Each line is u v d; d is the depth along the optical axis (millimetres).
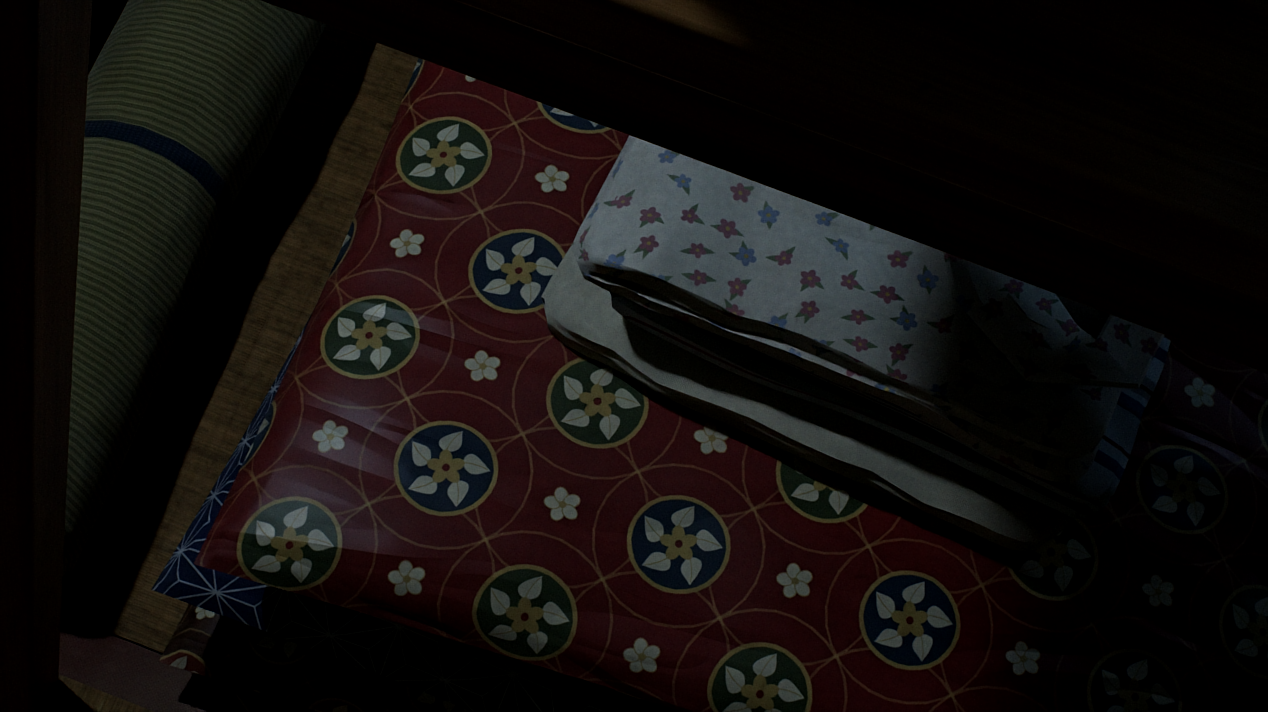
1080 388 1132
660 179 1154
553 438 1185
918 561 1178
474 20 724
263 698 1294
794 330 1134
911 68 646
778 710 1152
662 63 656
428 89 1284
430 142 1264
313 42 1420
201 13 1374
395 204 1247
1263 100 655
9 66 818
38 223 895
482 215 1241
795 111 653
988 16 656
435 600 1156
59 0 811
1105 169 639
